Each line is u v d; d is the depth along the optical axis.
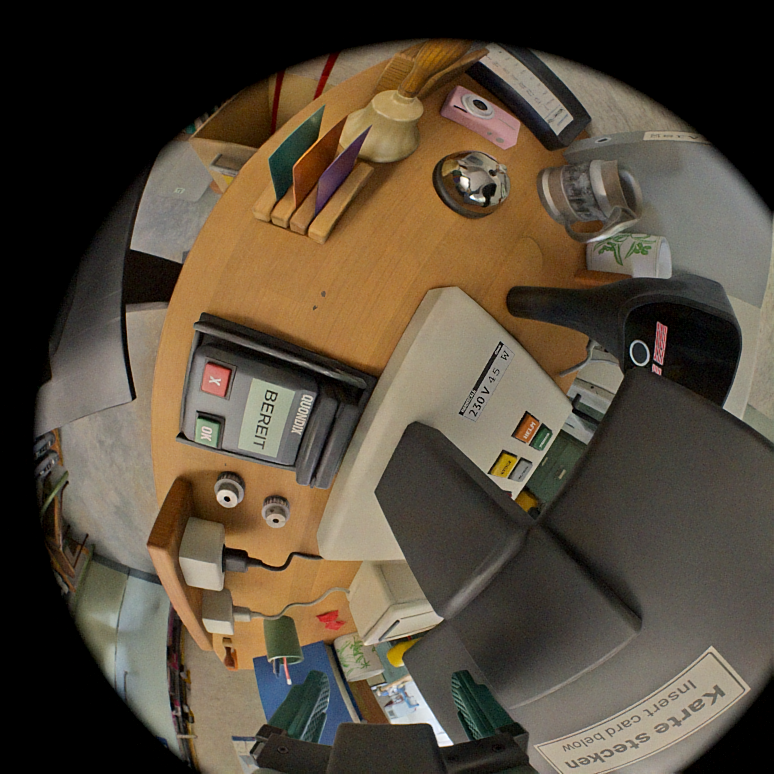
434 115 0.084
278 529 0.259
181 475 0.159
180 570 0.122
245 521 0.228
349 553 0.268
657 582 0.069
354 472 0.222
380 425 0.208
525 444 0.332
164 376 0.115
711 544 0.053
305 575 0.324
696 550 0.059
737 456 0.051
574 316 0.187
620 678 0.059
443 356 0.201
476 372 0.227
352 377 0.199
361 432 0.226
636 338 0.126
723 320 0.056
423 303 0.199
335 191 0.104
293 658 0.309
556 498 0.125
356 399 0.217
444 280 0.212
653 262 0.180
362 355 0.216
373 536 0.273
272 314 0.153
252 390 0.141
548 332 0.319
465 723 0.074
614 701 0.053
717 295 0.067
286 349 0.167
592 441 0.117
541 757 0.054
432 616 0.357
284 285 0.146
